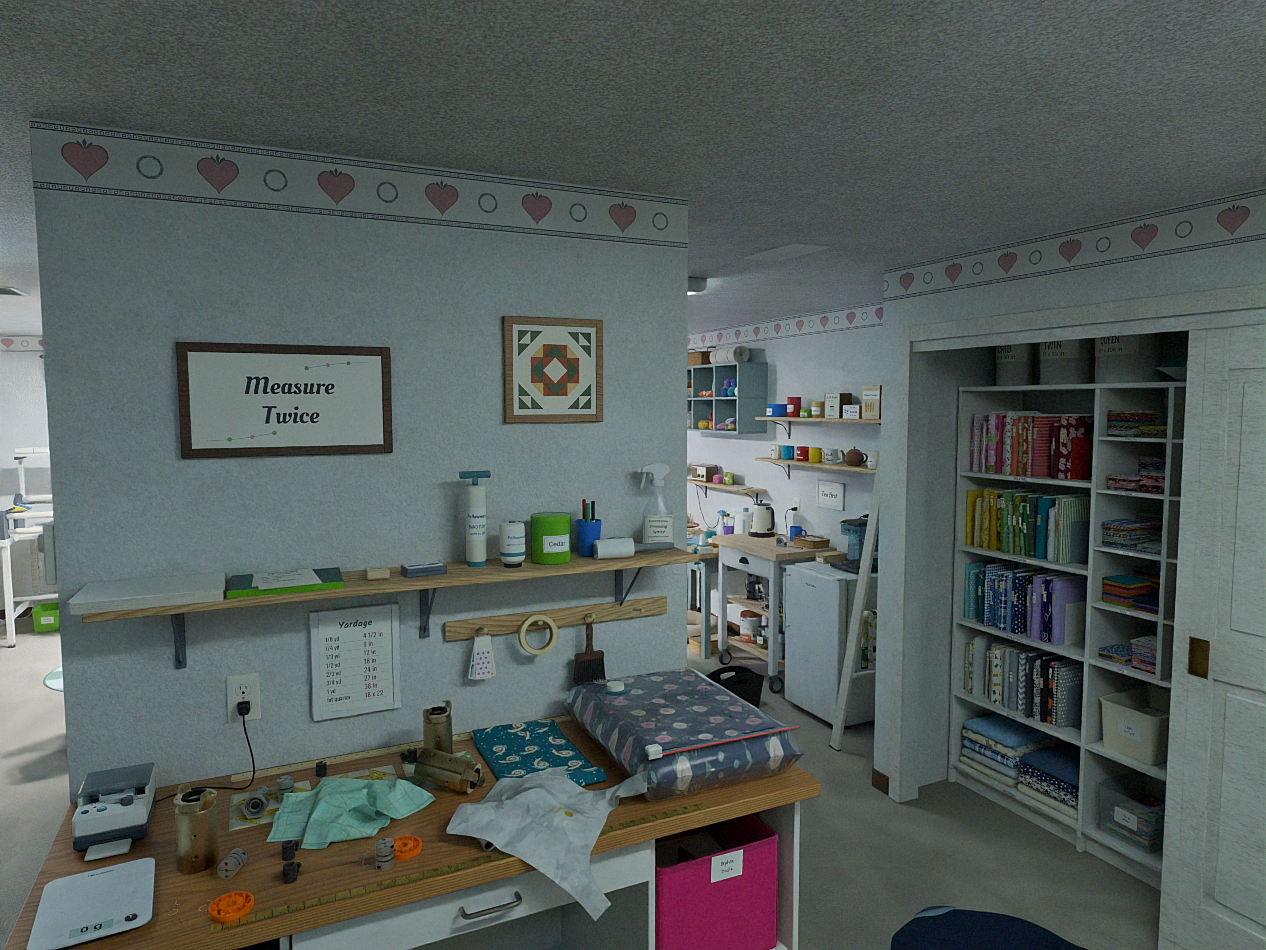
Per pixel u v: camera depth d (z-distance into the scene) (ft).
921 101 5.135
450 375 6.678
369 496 6.466
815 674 14.430
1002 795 11.460
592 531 6.957
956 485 11.969
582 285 7.124
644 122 5.501
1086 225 8.723
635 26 4.103
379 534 6.520
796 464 16.527
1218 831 7.780
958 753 12.218
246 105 5.165
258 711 6.202
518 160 6.346
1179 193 7.414
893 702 11.594
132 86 4.852
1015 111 5.316
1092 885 9.578
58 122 5.427
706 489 21.122
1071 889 9.501
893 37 4.236
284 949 4.602
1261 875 7.443
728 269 11.514
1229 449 7.578
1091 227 8.668
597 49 4.368
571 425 7.170
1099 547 9.913
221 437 5.942
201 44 4.291
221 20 4.025
